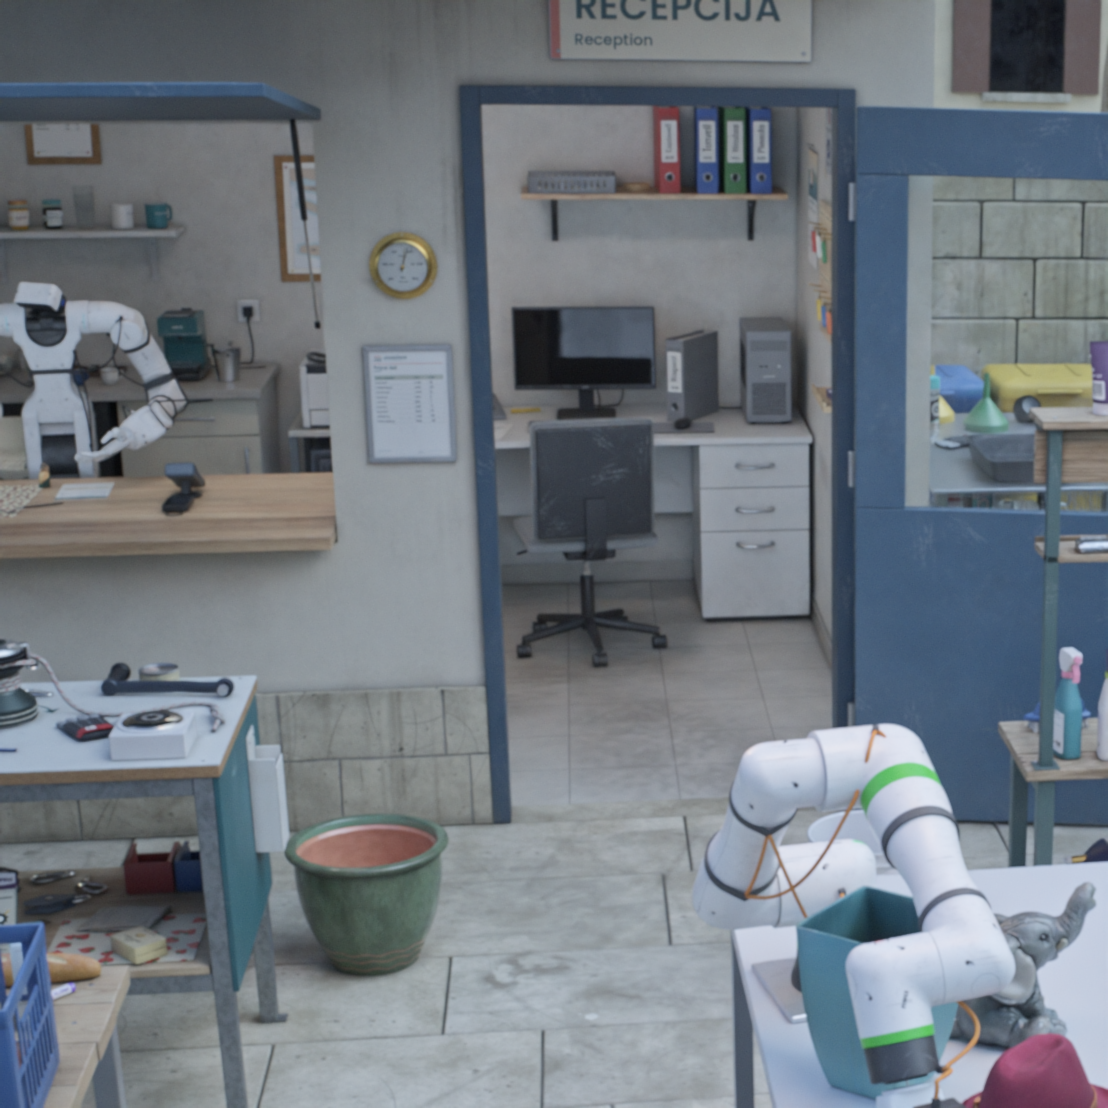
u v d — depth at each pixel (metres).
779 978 3.900
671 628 8.592
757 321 8.808
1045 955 3.666
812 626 8.671
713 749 7.277
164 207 8.308
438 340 6.160
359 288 6.074
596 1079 5.098
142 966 4.647
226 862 4.597
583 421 7.813
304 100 5.897
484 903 6.034
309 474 6.873
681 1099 5.027
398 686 6.433
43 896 4.917
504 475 8.828
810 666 8.173
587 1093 5.033
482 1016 5.384
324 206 5.990
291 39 5.843
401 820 5.733
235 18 5.798
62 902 4.938
